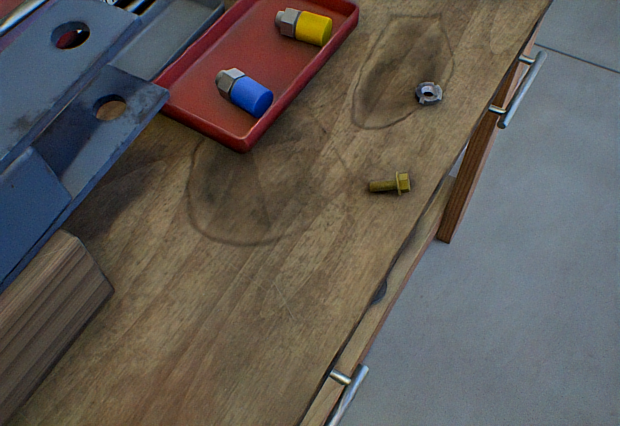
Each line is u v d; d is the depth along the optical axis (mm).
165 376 437
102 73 458
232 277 480
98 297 454
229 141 540
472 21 641
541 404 1297
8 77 362
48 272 389
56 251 395
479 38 627
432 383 1326
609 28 1941
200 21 648
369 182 529
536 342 1373
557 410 1289
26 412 426
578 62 1861
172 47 626
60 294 409
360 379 527
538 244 1512
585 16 1976
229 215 513
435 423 1280
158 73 582
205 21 619
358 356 1200
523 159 1661
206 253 493
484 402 1302
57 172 413
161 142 559
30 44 375
